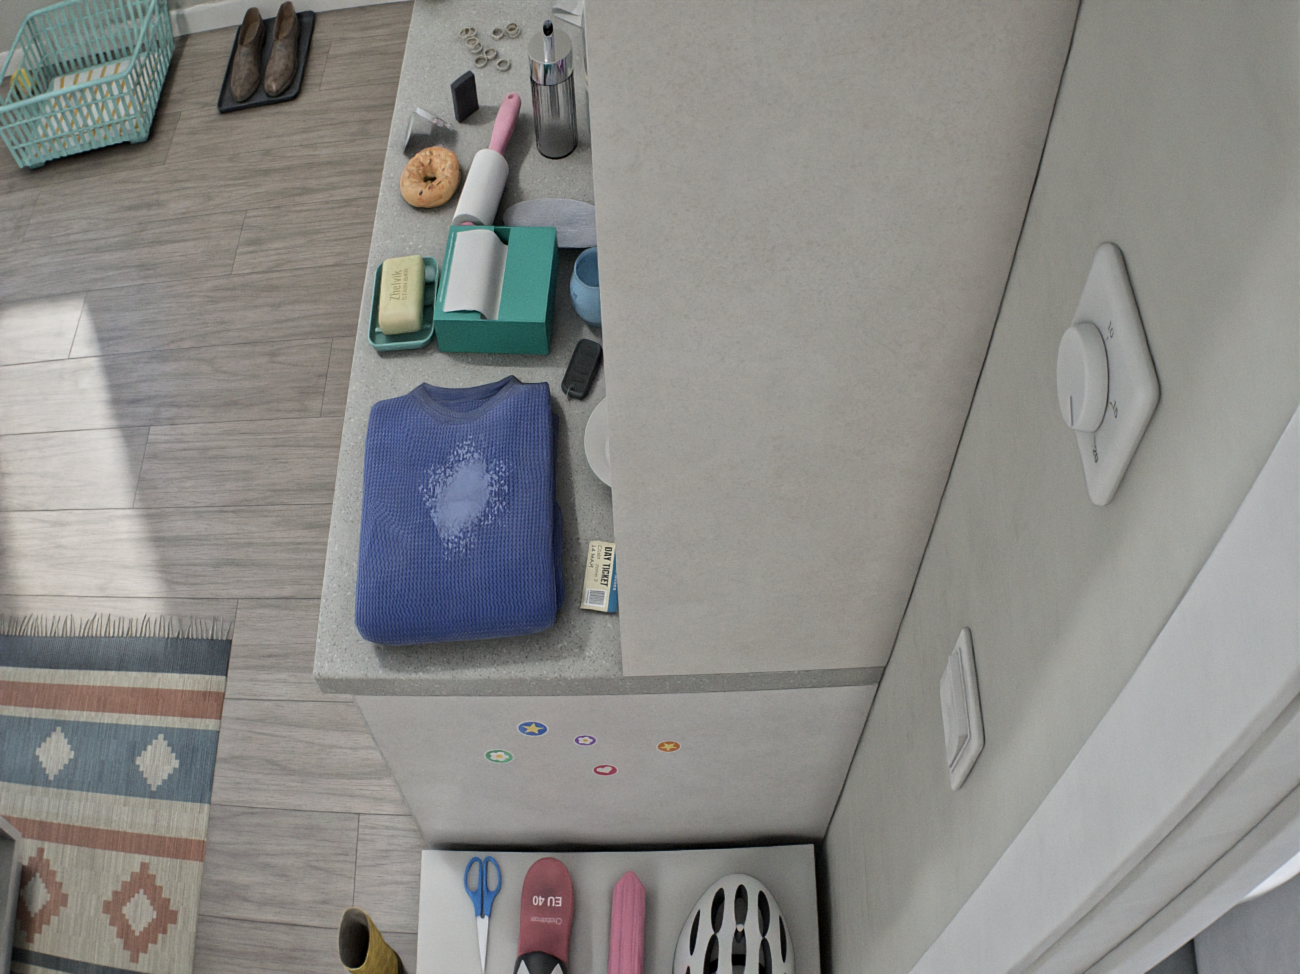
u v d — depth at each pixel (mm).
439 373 1312
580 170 1462
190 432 2418
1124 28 489
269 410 2438
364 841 1980
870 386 790
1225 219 402
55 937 1863
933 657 936
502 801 1400
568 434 1267
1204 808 422
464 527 1156
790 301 724
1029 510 680
